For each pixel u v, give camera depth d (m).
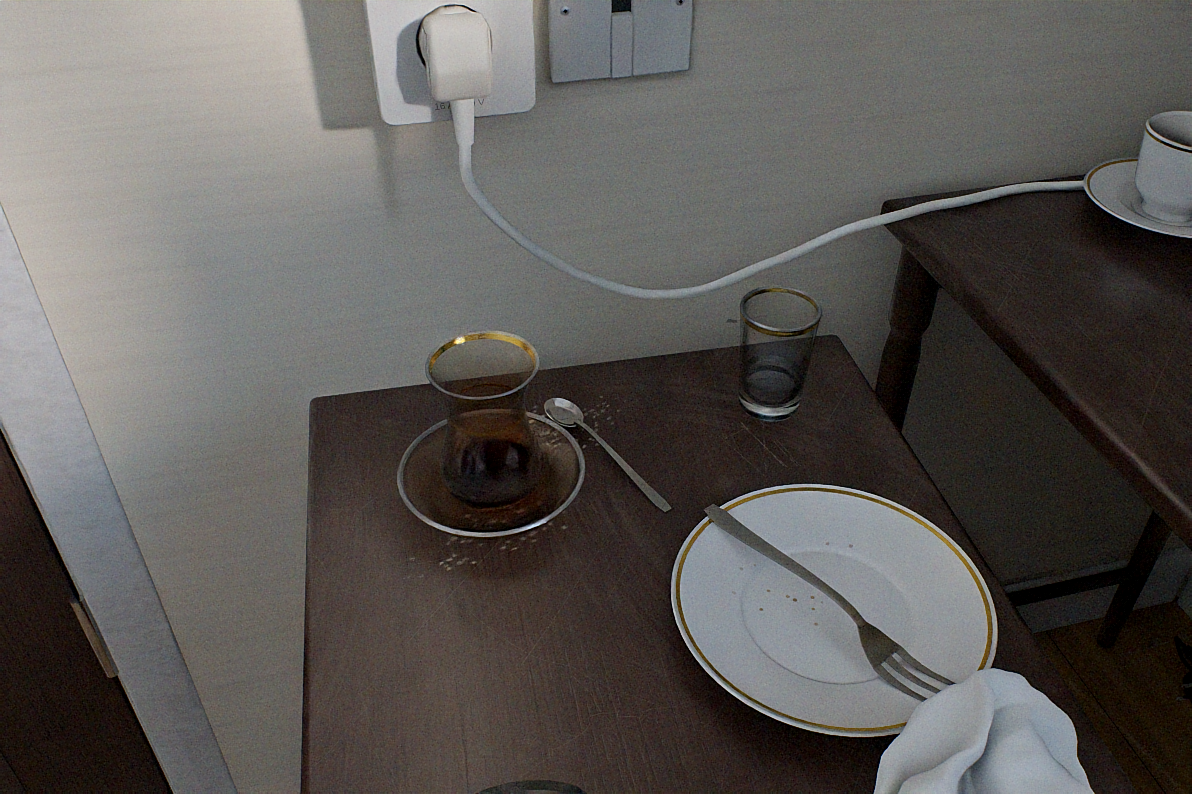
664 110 0.638
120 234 0.598
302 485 0.744
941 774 0.363
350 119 0.591
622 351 0.745
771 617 0.493
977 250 0.649
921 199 0.700
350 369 0.695
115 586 0.757
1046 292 0.612
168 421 0.683
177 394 0.672
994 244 0.654
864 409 0.621
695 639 0.468
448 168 0.625
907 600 0.500
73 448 0.677
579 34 0.587
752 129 0.662
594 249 0.686
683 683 0.469
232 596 0.793
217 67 0.556
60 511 0.707
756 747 0.444
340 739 0.446
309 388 0.695
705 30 0.613
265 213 0.612
